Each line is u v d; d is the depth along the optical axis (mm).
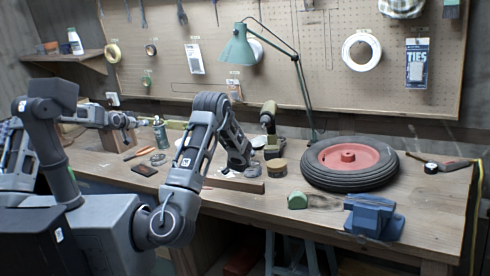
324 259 2067
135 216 983
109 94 2462
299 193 1379
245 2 1709
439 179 1444
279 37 1700
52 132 926
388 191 1419
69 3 2320
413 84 1474
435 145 1602
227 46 1501
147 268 1049
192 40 1942
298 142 1886
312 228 1324
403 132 1645
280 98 1834
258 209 1426
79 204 996
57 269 825
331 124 1798
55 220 810
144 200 1778
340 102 1691
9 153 1156
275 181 1588
